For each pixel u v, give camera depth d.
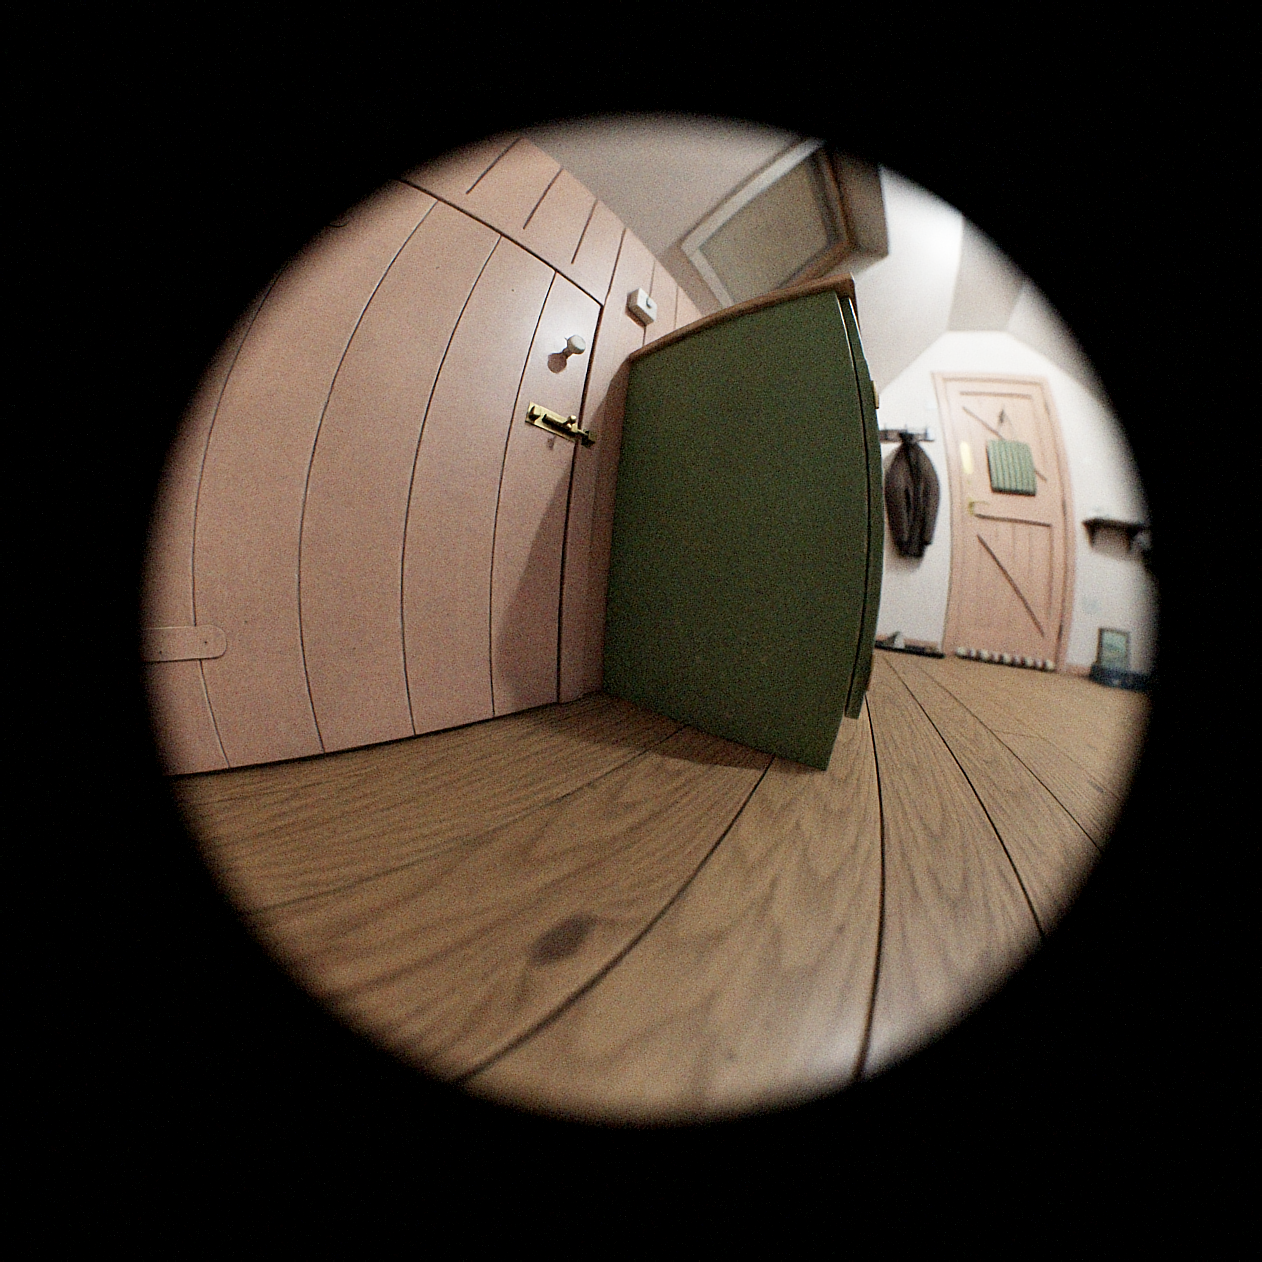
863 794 0.251
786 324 0.287
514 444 0.344
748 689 0.379
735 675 0.391
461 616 0.330
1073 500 0.615
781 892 0.148
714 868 0.177
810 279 0.716
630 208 0.317
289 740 0.161
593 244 0.327
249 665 0.130
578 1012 0.067
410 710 0.284
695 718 0.435
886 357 1.075
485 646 0.362
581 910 0.134
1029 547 0.902
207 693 0.091
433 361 0.223
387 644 0.257
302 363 0.110
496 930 0.106
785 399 0.313
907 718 0.449
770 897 0.145
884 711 0.494
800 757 0.330
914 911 0.101
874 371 1.169
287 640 0.165
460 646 0.333
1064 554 0.724
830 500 0.297
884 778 0.274
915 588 1.437
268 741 0.141
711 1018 0.066
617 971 0.094
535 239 0.236
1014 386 0.717
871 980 0.066
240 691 0.121
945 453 1.185
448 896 0.118
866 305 0.728
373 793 0.182
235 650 0.118
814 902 0.134
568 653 0.482
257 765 0.131
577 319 0.358
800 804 0.250
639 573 0.497
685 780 0.299
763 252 0.594
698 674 0.430
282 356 0.090
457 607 0.324
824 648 0.313
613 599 0.540
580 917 0.129
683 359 0.410
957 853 0.133
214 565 0.094
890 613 1.555
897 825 0.192
